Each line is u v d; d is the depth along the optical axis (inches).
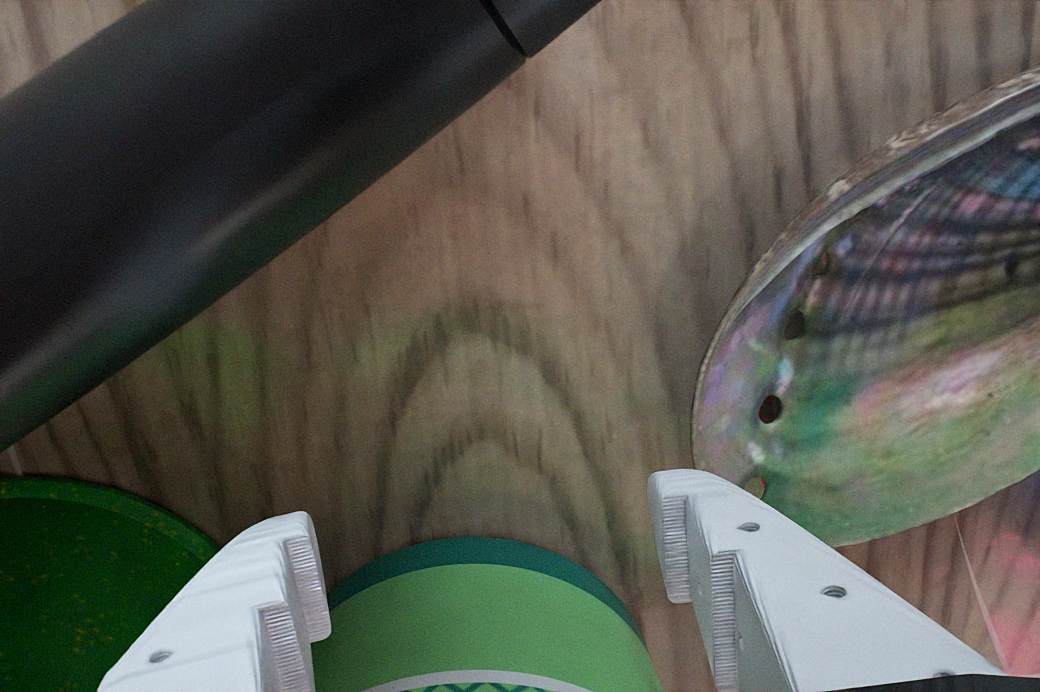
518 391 7.44
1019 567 8.33
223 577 3.19
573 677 6.50
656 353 7.36
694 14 6.36
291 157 2.87
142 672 2.78
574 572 7.80
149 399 7.32
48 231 2.87
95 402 7.31
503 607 6.99
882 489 7.37
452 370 7.34
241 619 2.95
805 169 6.82
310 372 7.29
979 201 6.87
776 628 2.64
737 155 6.76
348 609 7.39
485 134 6.62
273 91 2.77
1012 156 6.69
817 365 7.07
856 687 2.29
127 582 7.12
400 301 7.09
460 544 7.73
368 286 7.03
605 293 7.14
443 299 7.10
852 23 6.43
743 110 6.63
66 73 2.91
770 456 7.21
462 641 6.60
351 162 2.96
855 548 8.18
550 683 6.35
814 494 7.34
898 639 2.54
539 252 6.99
